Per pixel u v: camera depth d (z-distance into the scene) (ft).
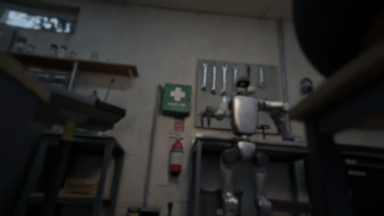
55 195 3.625
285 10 9.540
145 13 9.525
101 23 9.184
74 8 9.454
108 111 3.811
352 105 1.086
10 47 8.503
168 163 7.500
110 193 7.069
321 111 1.296
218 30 9.519
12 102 1.326
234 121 5.772
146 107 8.115
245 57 9.163
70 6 9.380
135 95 8.242
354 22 1.043
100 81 8.325
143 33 9.184
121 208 6.950
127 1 9.565
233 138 6.350
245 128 5.724
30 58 7.910
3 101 1.268
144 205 6.827
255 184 5.565
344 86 1.067
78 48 8.718
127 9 9.519
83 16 9.226
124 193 7.096
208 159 7.645
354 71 0.989
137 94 8.261
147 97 8.251
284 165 7.778
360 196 5.963
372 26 1.097
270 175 7.626
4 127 1.291
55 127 5.909
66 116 4.055
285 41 9.567
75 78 8.240
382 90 0.958
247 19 9.821
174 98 7.849
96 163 7.338
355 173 6.150
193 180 7.186
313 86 8.923
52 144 6.621
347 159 6.264
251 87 8.328
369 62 0.927
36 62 8.108
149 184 7.236
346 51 1.225
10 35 8.529
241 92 6.189
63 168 3.773
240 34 9.530
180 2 9.422
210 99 8.292
